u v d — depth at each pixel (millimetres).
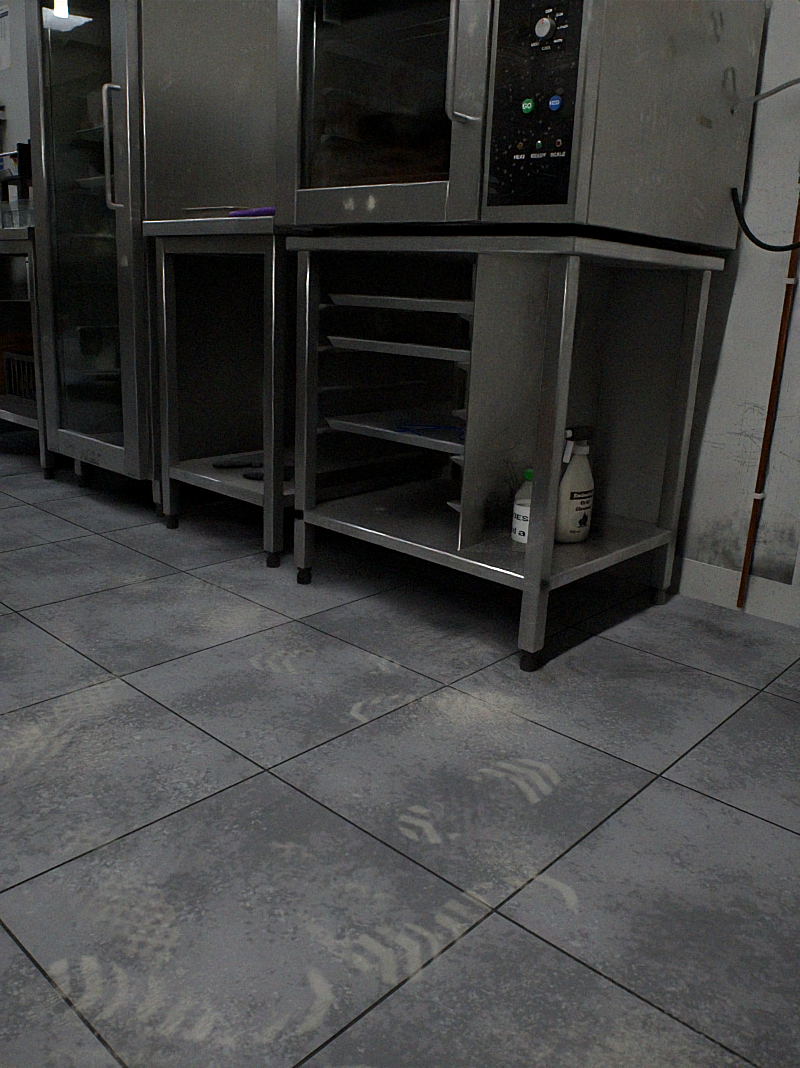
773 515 2068
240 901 1076
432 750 1454
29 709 1522
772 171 1925
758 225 1969
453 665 1786
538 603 1720
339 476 2241
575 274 1559
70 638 1828
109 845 1169
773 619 2109
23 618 1920
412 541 1935
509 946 1020
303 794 1314
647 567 2320
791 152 1890
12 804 1246
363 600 2129
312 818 1253
